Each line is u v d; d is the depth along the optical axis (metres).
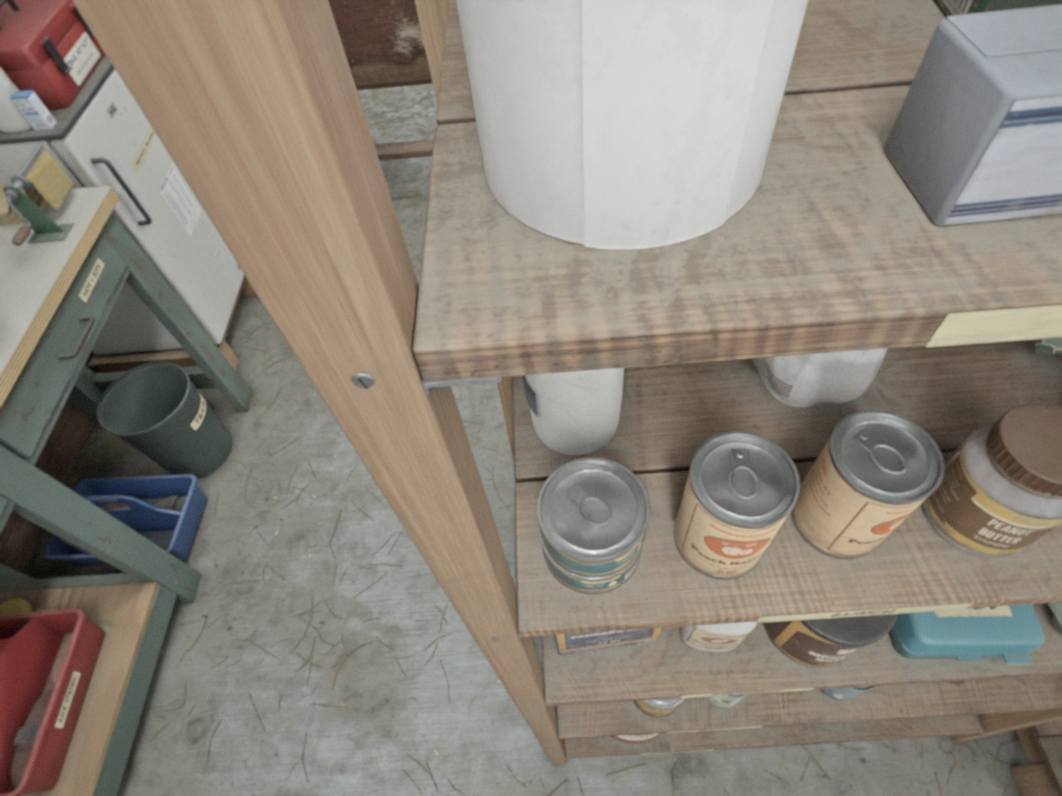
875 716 1.089
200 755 1.619
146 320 2.112
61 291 1.405
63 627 1.590
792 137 0.258
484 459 2.083
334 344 0.197
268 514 2.014
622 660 0.814
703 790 1.506
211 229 2.223
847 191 0.236
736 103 0.187
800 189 0.238
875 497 0.426
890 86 0.281
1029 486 0.432
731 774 1.522
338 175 0.148
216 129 0.136
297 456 2.136
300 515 2.004
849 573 0.507
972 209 0.214
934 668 0.786
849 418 0.464
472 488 0.318
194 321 1.965
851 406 0.600
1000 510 0.452
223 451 2.114
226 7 0.116
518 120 0.199
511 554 1.884
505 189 0.232
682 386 0.626
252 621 1.814
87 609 1.661
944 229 0.221
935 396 0.600
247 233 0.160
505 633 0.496
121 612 1.650
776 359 0.581
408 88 3.526
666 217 0.214
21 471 1.300
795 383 0.579
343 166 0.150
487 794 1.529
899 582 0.500
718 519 0.430
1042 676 1.108
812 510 0.495
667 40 0.165
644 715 1.112
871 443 0.452
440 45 0.484
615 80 0.174
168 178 1.990
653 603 0.503
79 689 1.509
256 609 1.834
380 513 1.991
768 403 0.607
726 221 0.230
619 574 0.486
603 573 0.473
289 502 2.034
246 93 0.130
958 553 0.511
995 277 0.206
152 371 1.987
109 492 2.037
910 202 0.230
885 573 0.505
